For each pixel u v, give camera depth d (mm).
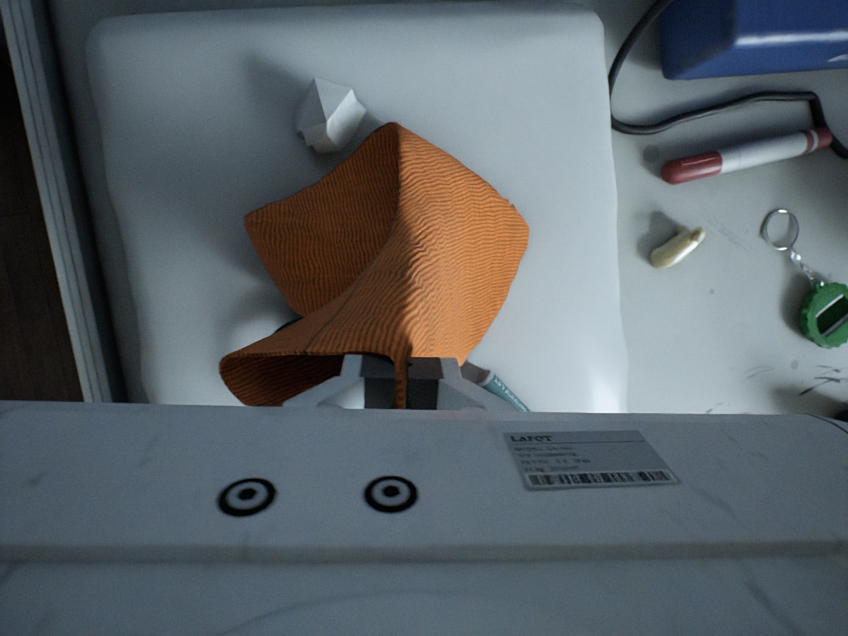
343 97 244
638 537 71
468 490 79
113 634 56
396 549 68
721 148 375
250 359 196
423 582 65
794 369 407
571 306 304
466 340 275
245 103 258
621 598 64
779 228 391
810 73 383
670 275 377
